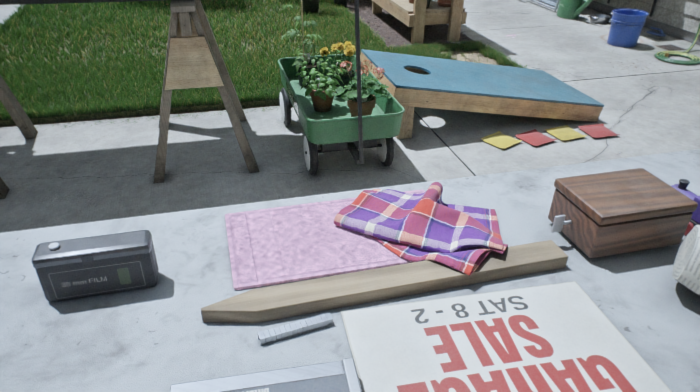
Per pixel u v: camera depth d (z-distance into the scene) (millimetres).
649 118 3033
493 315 623
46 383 538
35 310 625
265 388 503
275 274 677
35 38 4012
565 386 539
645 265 710
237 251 716
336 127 2209
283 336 588
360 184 2365
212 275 681
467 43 4115
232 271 681
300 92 2749
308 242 735
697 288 619
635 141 2775
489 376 548
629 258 722
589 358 570
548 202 841
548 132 2839
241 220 780
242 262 697
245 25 4443
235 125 2305
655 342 595
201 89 3231
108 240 630
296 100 2363
